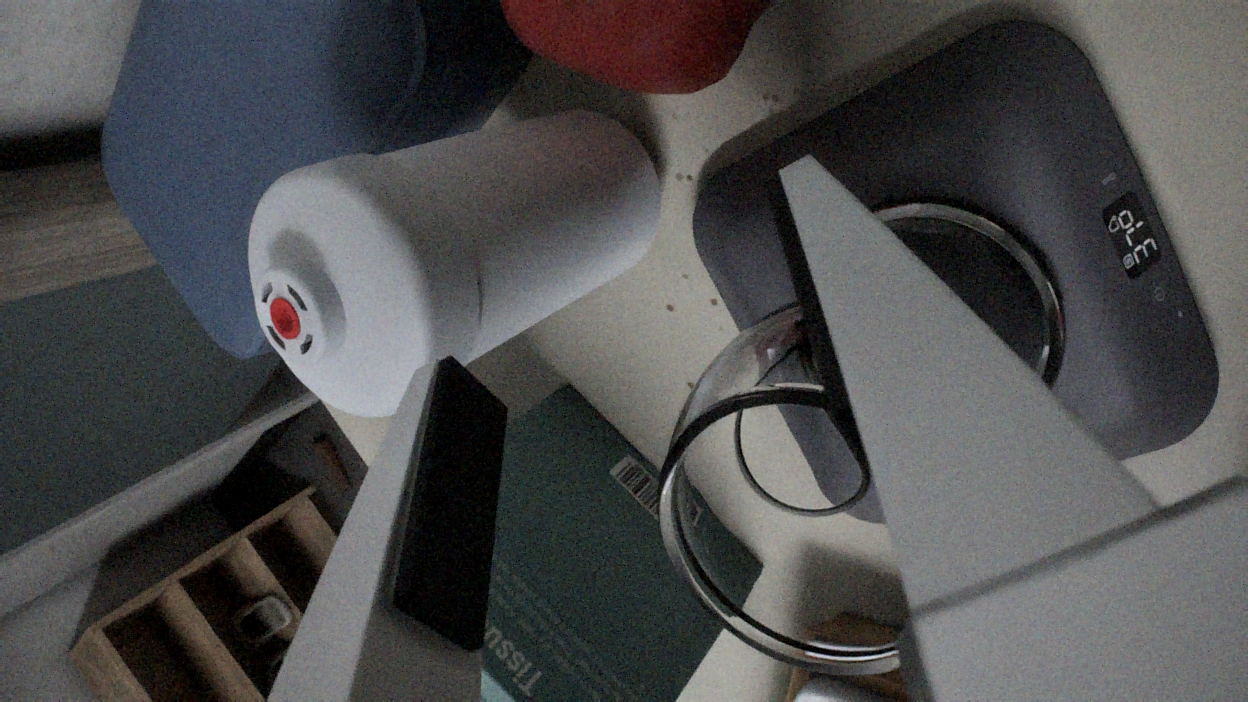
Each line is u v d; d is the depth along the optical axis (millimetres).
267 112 277
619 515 316
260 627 1747
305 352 190
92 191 429
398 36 240
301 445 1808
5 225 387
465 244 194
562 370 352
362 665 63
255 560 1665
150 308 760
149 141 320
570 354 346
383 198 182
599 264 255
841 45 250
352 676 62
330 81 257
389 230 179
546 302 235
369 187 182
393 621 69
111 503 1282
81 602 1612
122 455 1120
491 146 226
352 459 1726
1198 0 198
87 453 1000
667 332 319
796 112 264
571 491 311
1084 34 215
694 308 309
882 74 247
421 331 185
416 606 69
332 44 251
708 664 374
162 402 1041
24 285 441
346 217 181
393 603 69
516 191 218
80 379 783
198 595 1779
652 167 276
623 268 281
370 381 195
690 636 295
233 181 300
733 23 217
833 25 248
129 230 465
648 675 274
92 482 1129
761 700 366
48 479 976
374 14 239
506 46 275
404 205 185
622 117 295
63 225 417
